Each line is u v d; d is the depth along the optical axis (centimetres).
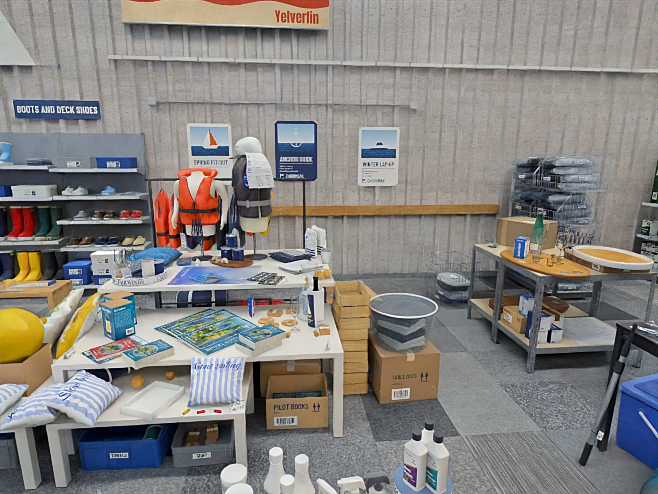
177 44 456.9
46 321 236.1
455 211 526.3
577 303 451.1
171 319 268.4
